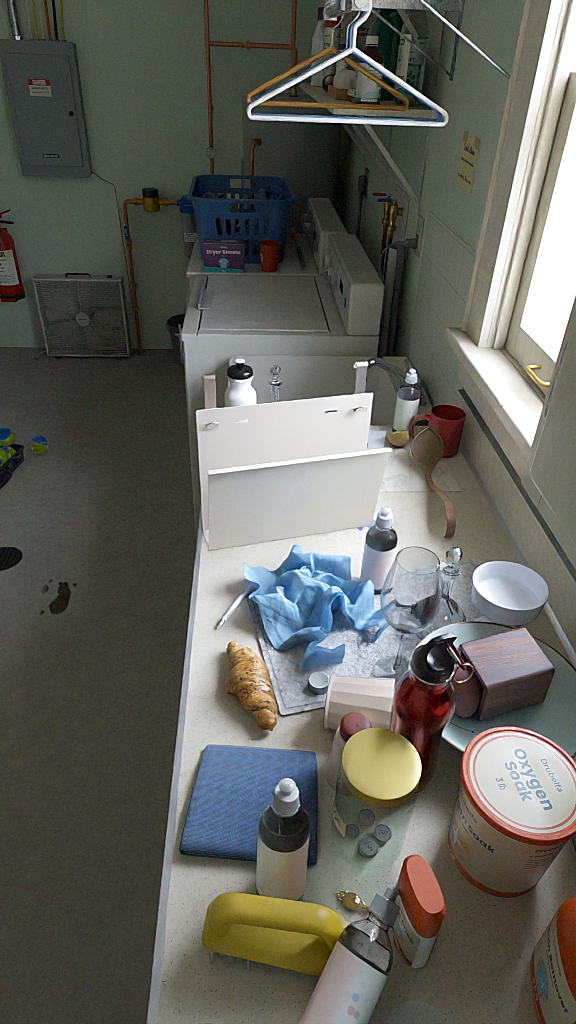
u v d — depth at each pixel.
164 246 3.967
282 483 1.127
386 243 2.500
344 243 2.437
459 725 0.872
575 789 0.672
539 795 0.665
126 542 2.656
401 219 2.231
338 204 3.840
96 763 1.840
